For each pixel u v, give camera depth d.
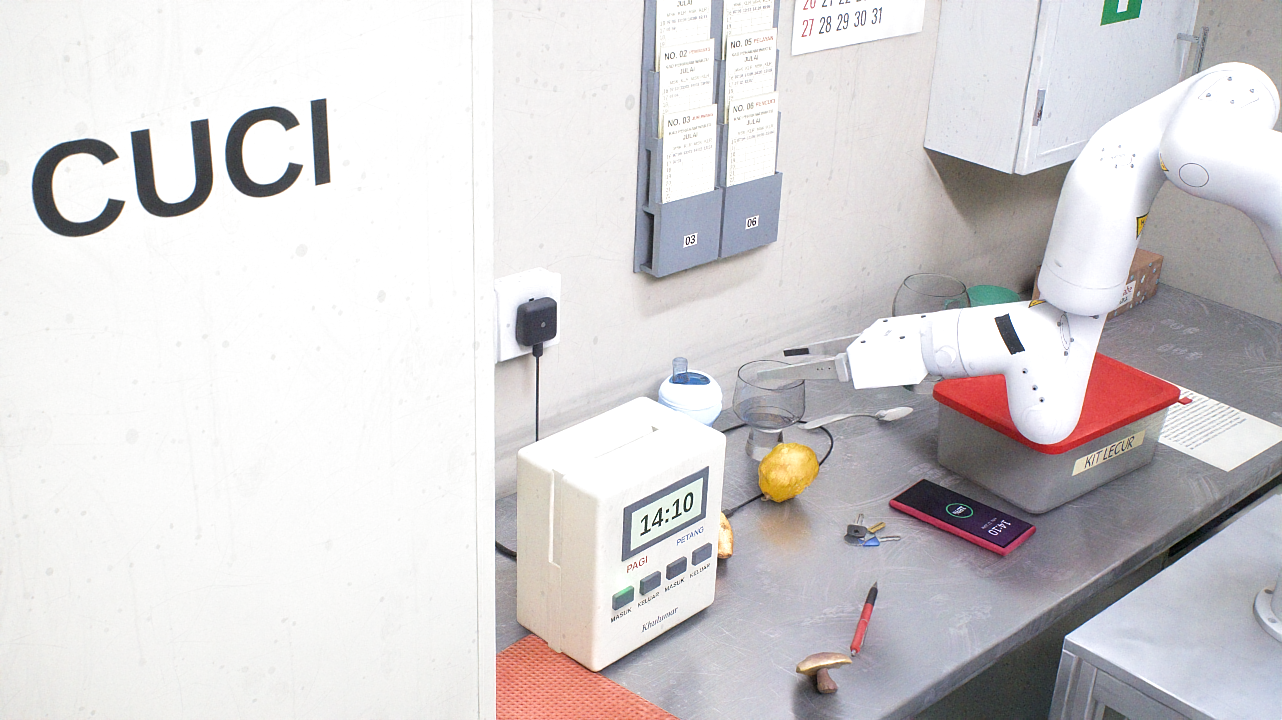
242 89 0.783
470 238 0.927
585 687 1.396
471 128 0.897
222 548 0.880
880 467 1.820
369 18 0.821
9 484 0.771
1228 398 2.039
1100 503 1.760
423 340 0.930
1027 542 1.672
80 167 0.737
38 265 0.740
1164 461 1.863
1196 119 1.275
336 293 0.872
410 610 1.007
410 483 0.966
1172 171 1.289
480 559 1.034
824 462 1.826
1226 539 1.622
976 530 1.671
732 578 1.582
